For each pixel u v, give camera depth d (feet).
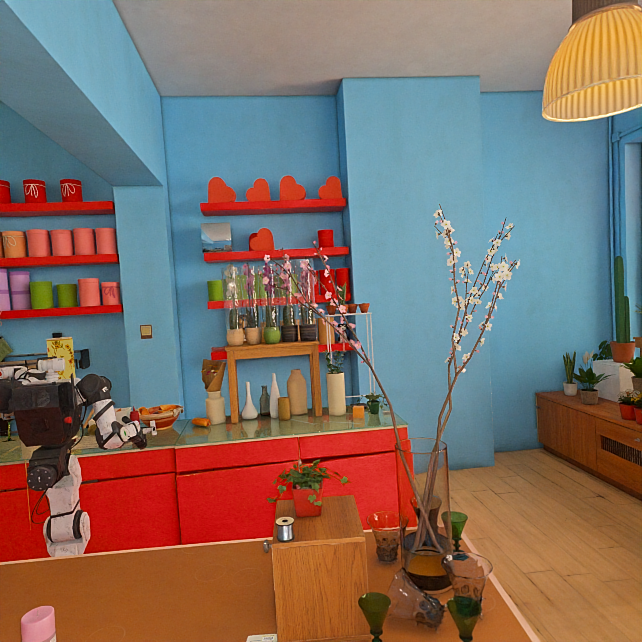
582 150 17.198
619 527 11.748
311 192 16.168
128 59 11.666
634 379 13.967
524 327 17.237
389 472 10.288
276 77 14.600
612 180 17.247
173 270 15.610
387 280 15.321
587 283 17.437
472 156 15.468
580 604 9.069
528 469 15.577
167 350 15.046
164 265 14.928
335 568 4.057
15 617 4.736
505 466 15.926
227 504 9.941
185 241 15.765
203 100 15.648
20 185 15.134
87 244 14.722
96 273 15.493
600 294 17.511
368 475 10.214
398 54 13.668
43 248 14.604
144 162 12.516
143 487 9.798
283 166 16.026
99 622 4.556
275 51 13.091
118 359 15.681
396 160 15.191
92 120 9.508
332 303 4.797
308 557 4.043
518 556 10.694
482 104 16.714
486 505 13.196
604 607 8.968
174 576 5.207
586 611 8.878
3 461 9.451
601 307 17.537
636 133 16.191
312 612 4.066
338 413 11.253
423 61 14.179
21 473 9.522
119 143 10.891
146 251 14.849
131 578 5.230
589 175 17.268
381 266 15.280
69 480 8.599
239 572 5.196
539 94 16.931
